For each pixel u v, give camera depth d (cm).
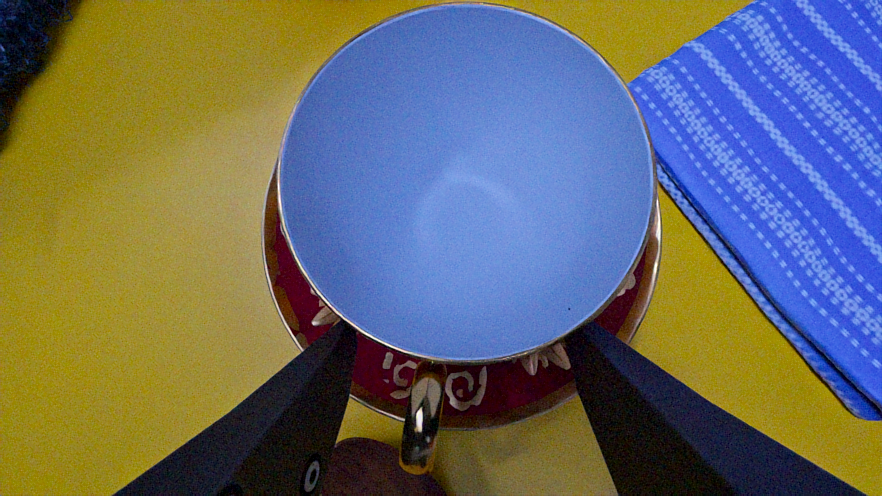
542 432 14.6
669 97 15.4
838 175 15.0
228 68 17.4
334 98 10.4
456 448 14.5
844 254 14.5
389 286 12.2
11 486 14.6
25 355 15.4
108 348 15.4
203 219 16.2
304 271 8.5
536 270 12.6
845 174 14.9
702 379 14.8
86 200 16.5
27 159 16.9
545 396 13.0
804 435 14.4
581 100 10.7
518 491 14.2
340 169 11.8
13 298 15.8
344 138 11.6
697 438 5.5
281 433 6.4
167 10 18.0
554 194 12.9
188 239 16.1
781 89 15.6
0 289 15.9
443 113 13.2
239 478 5.4
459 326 11.3
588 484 14.2
